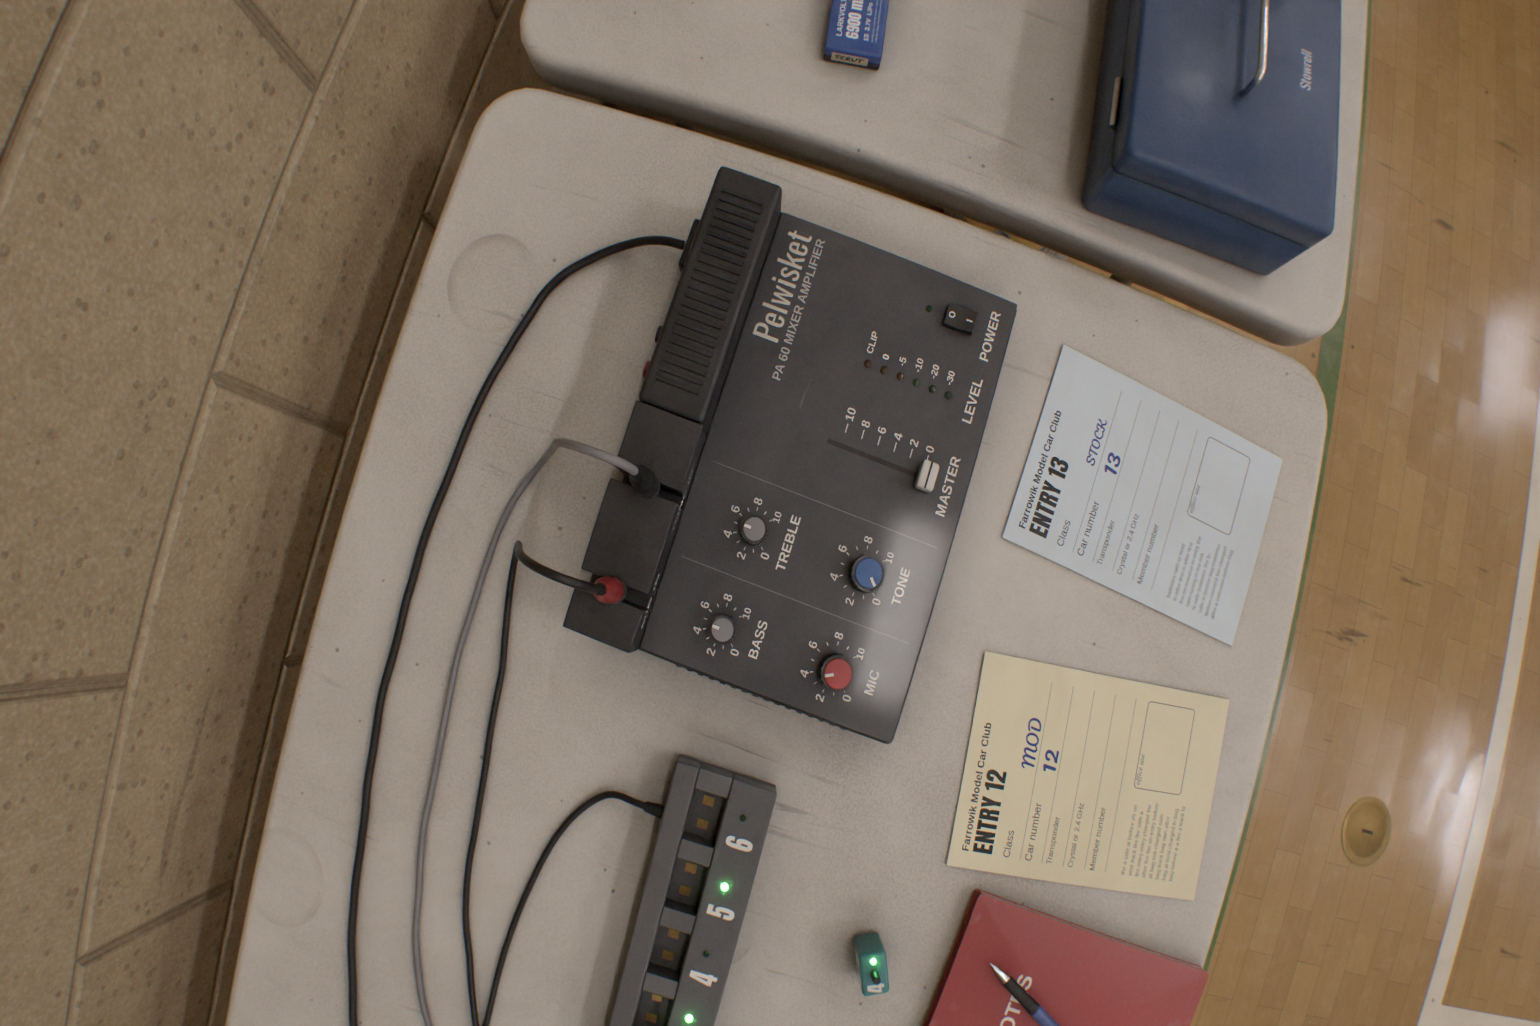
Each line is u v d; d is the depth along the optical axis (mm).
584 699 575
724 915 539
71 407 422
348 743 568
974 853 571
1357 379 1379
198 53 438
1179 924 571
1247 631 590
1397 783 1320
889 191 1381
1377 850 1309
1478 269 1407
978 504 593
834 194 609
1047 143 617
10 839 431
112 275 427
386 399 589
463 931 556
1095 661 586
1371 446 1369
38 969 468
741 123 623
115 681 519
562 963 560
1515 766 1327
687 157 609
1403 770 1322
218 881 704
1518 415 1385
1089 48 626
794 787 574
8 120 324
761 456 543
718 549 538
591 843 567
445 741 570
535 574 582
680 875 557
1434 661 1340
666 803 544
